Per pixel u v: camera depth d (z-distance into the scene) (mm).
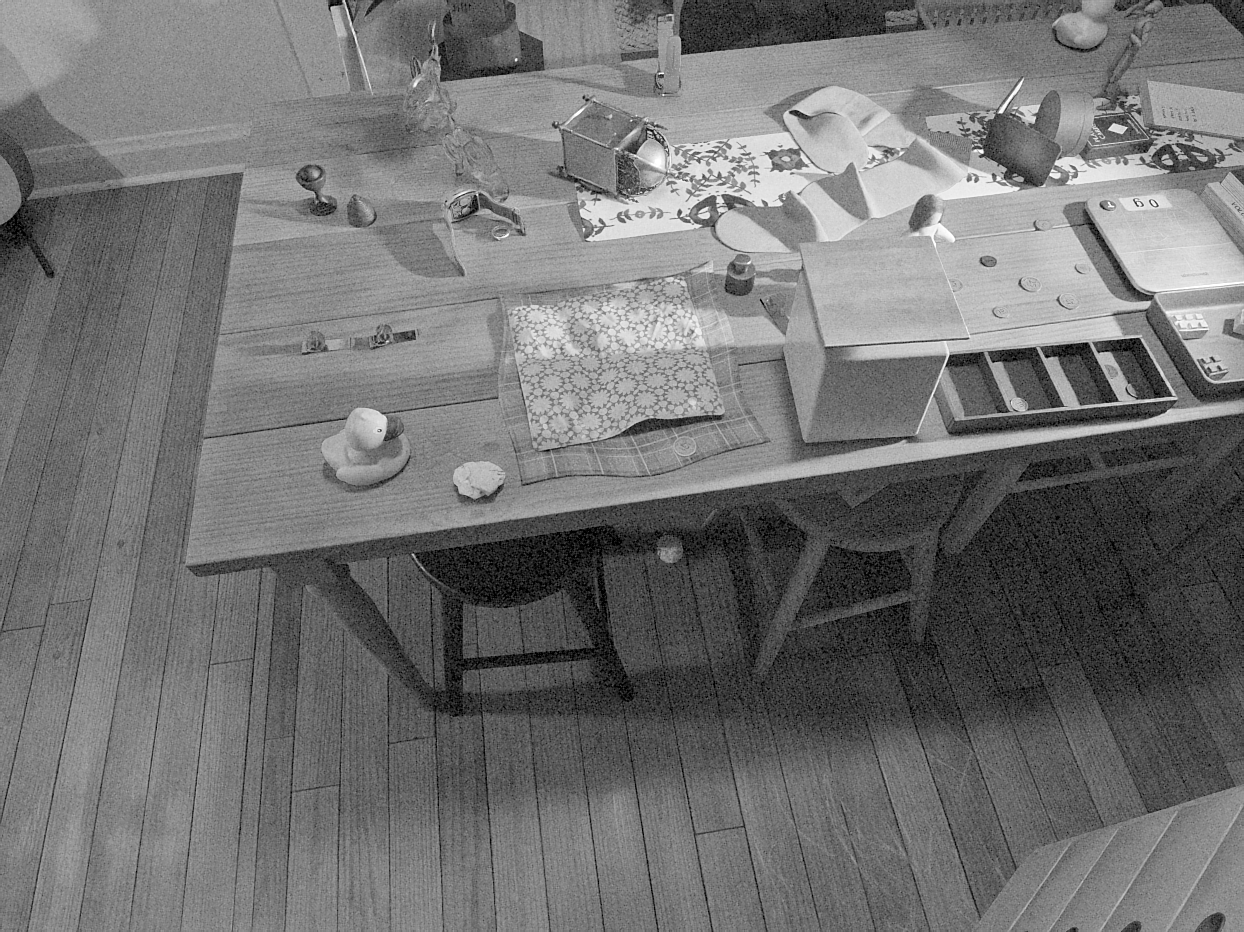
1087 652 1464
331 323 943
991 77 1168
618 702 1438
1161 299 906
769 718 1418
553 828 1330
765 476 819
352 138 1126
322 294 968
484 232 1018
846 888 1272
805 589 1238
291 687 1465
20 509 1677
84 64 1960
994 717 1407
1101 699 1418
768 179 1055
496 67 1373
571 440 839
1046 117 1044
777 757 1381
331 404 880
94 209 2174
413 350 918
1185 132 1090
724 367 891
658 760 1383
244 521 805
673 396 849
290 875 1300
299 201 1058
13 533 1647
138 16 1888
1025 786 1346
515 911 1266
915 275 751
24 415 1808
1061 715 1406
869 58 1199
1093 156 1059
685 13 2284
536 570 1088
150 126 2122
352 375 901
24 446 1762
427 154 1103
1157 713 1403
